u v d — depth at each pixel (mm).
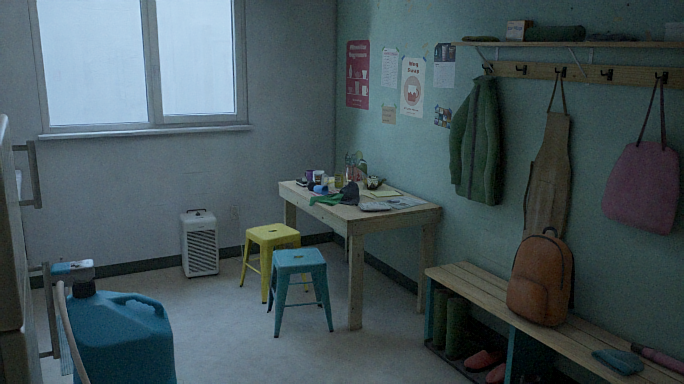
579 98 2748
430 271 3429
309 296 4122
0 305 1243
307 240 5169
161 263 4566
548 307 2724
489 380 3034
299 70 4752
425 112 3846
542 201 2931
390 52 4140
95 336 2373
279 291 3483
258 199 4845
